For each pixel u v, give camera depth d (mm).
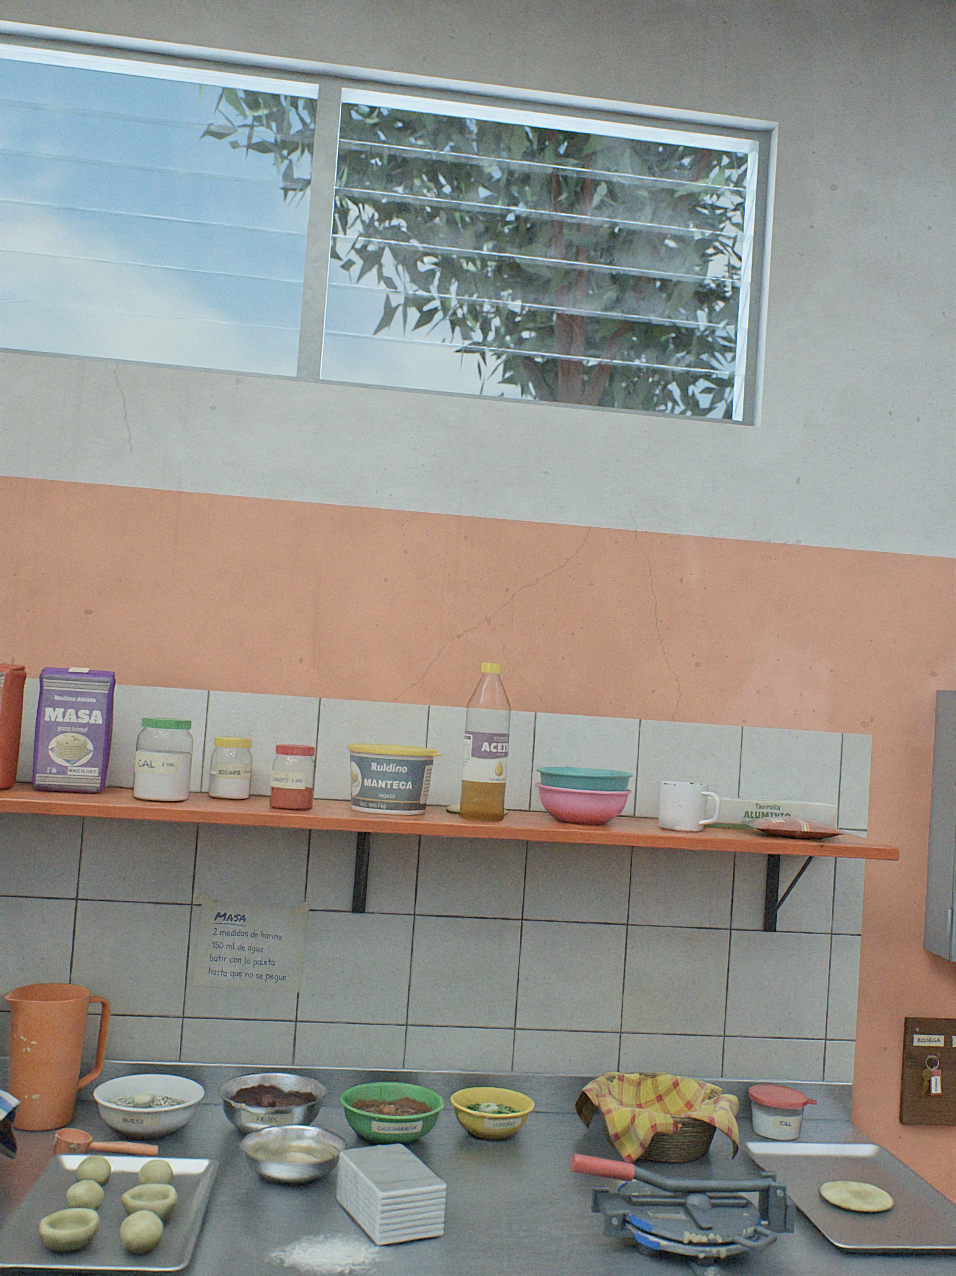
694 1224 1694
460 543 2304
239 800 2138
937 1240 1816
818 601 2389
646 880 2326
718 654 2360
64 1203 1738
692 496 2364
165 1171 1787
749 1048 2340
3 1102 1757
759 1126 2211
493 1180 1927
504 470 2320
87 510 2220
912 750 2403
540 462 2329
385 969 2259
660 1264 1679
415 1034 2262
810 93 2423
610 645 2334
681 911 2333
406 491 2295
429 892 2274
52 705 2064
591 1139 2136
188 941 2216
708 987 2334
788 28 2422
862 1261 1732
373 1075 2218
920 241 2442
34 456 2212
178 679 2230
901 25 2453
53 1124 2006
